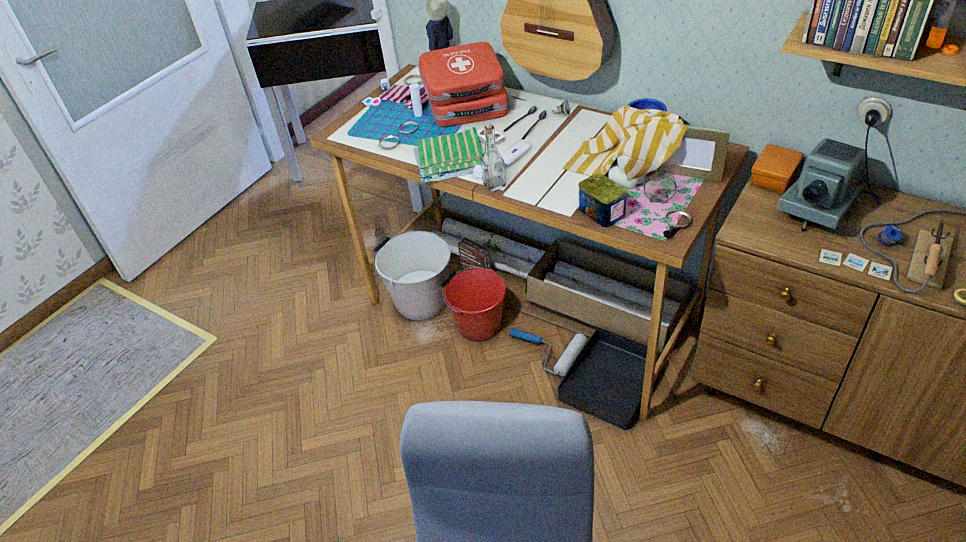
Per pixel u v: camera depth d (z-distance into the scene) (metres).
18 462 2.493
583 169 2.139
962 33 1.711
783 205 1.912
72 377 2.759
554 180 2.115
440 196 3.189
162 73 2.957
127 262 3.087
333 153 2.371
